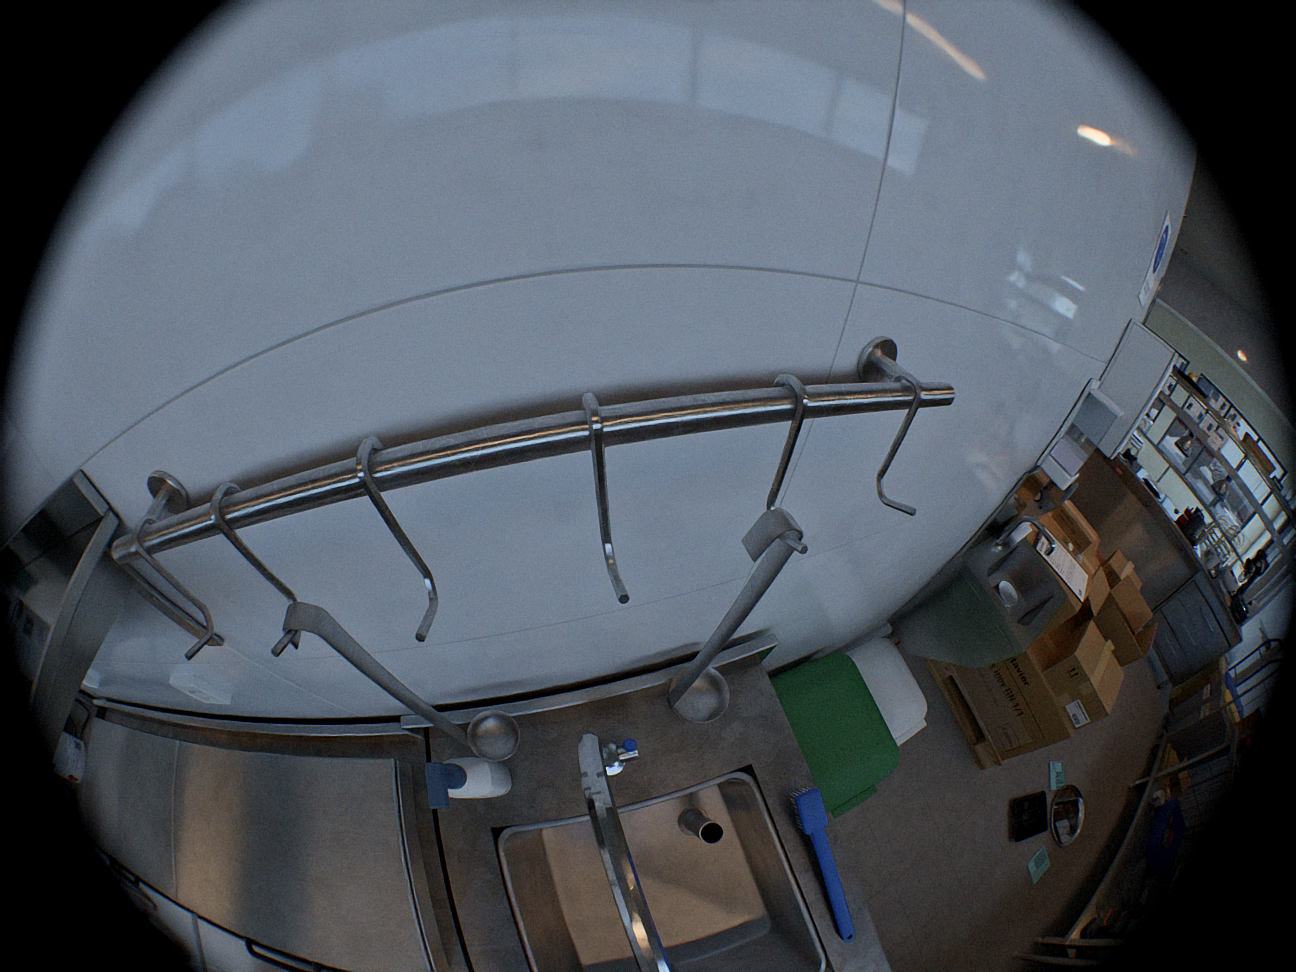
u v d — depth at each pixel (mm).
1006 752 868
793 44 68
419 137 72
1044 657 833
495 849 365
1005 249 156
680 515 268
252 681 280
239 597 183
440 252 107
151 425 79
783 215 130
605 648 418
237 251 65
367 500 174
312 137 53
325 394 125
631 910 146
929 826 864
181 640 185
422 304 118
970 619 729
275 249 74
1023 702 842
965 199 127
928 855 774
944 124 91
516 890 331
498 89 69
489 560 243
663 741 507
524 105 77
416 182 84
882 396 161
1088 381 377
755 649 521
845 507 342
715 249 137
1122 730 784
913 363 221
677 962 355
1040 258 163
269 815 256
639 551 286
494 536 227
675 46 69
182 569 140
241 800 249
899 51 63
